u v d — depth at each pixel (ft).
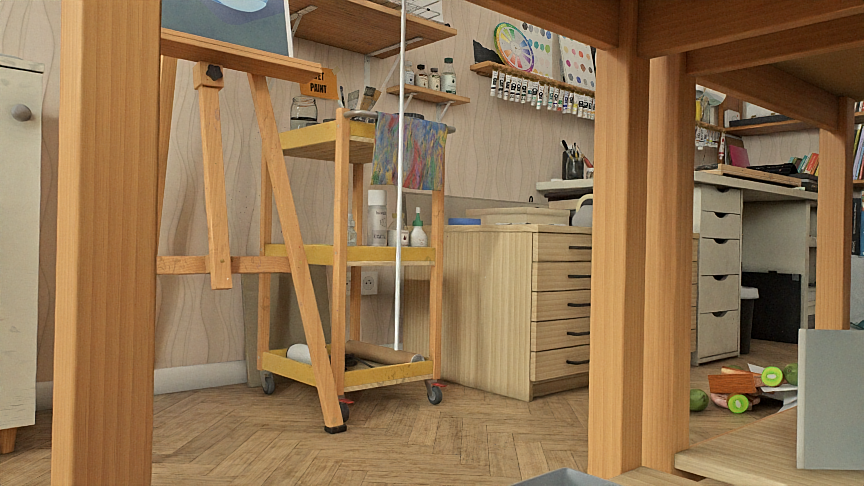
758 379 5.952
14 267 4.358
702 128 12.462
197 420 5.352
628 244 2.417
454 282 6.997
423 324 7.362
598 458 2.474
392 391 6.528
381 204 5.669
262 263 5.021
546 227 6.228
